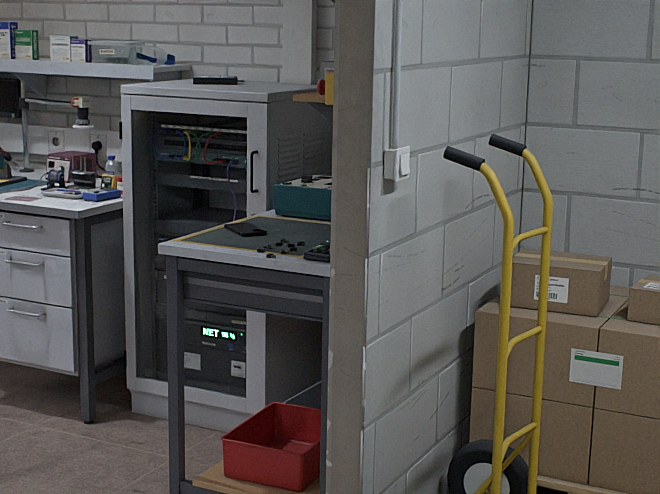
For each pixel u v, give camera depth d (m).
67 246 3.943
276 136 3.754
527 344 3.309
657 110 3.604
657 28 3.557
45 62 4.370
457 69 3.172
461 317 3.441
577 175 3.760
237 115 3.736
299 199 3.495
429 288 3.168
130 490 3.538
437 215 3.157
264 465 3.169
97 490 3.533
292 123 3.843
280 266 2.942
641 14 3.573
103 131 4.567
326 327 2.924
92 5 4.535
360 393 2.844
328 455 2.922
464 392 3.548
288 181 3.601
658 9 3.546
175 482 3.248
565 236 3.819
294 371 4.065
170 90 3.839
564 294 3.337
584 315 3.327
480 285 3.570
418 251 3.061
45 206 3.927
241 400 3.940
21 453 3.811
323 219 3.476
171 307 3.140
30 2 4.677
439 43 3.026
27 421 4.104
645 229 3.690
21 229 4.026
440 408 3.362
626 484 3.249
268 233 3.278
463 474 3.335
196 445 3.911
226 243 3.129
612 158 3.697
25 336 4.111
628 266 3.739
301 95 2.979
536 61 3.754
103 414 4.189
